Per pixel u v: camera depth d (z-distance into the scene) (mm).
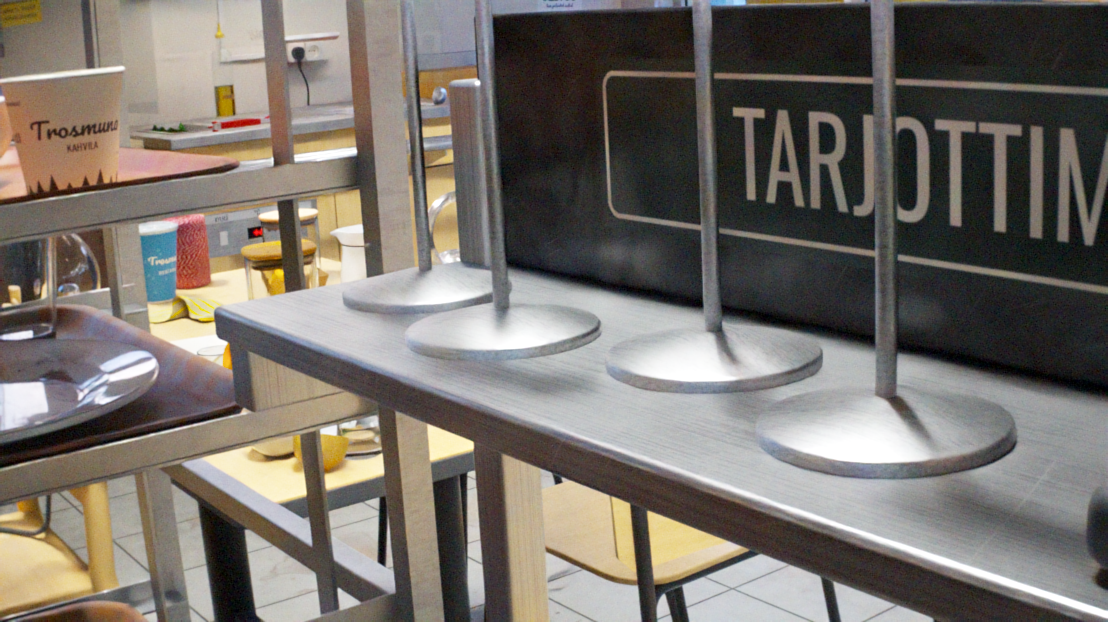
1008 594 271
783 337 452
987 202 420
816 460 345
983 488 325
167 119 4300
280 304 581
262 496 1090
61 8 4028
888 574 298
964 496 321
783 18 476
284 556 3097
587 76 569
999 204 416
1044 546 288
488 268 634
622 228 568
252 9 4417
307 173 806
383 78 802
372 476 1377
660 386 424
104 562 1575
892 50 346
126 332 1048
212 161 853
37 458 756
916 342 454
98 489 1559
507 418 412
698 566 1827
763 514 328
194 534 3250
